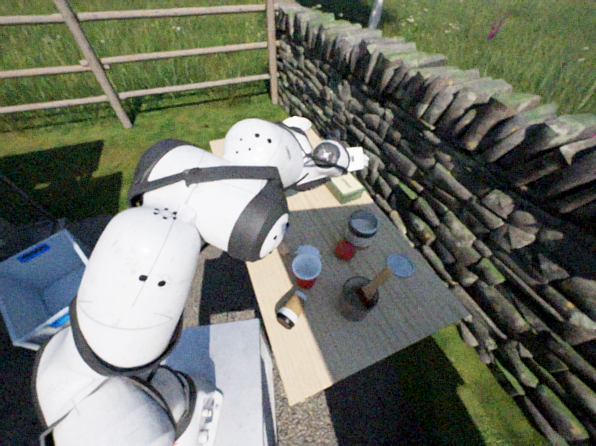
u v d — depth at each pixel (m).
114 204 2.096
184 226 0.257
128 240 0.218
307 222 0.982
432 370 1.310
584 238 0.892
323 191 1.104
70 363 0.253
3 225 1.483
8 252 1.593
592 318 0.917
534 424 1.162
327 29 2.084
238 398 0.603
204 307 1.521
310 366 0.650
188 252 0.250
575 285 0.929
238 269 1.698
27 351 1.351
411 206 1.580
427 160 1.424
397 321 0.729
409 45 1.625
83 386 0.298
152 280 0.230
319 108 2.464
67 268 1.630
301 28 2.375
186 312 1.500
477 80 1.240
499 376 1.264
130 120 3.064
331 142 0.581
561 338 1.008
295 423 1.160
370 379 1.279
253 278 0.818
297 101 2.848
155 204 0.269
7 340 1.386
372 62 1.613
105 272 0.220
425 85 1.304
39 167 2.422
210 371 0.640
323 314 0.741
